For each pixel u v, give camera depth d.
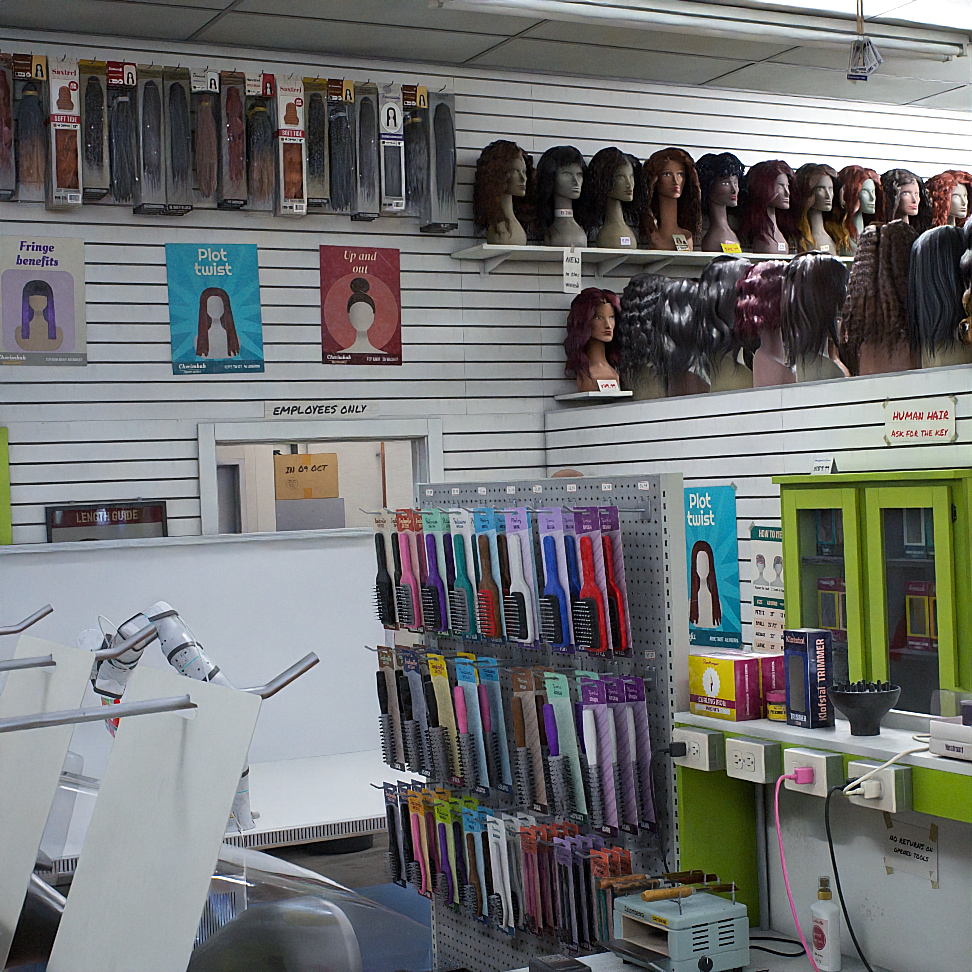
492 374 7.445
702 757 3.369
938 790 2.844
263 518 8.913
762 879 3.557
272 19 6.558
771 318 6.278
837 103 8.352
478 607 4.105
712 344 6.725
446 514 4.469
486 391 7.430
